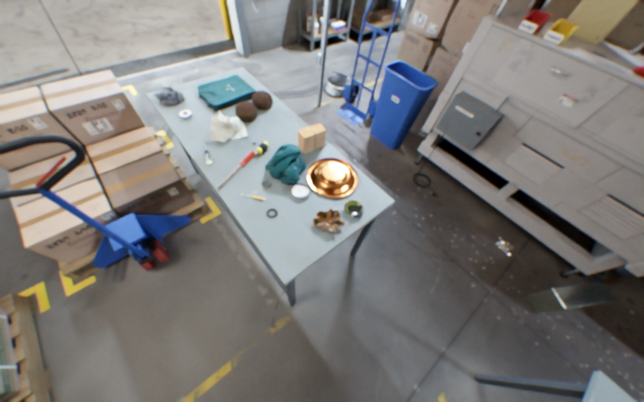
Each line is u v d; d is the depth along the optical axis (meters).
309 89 3.236
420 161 2.648
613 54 1.339
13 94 1.593
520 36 1.414
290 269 1.033
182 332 1.554
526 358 1.650
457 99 1.769
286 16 3.561
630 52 1.360
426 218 2.228
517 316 1.803
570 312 1.857
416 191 2.401
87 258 1.633
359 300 1.765
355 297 1.774
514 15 1.565
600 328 1.809
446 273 1.944
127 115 1.833
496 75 1.592
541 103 1.489
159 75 3.106
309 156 1.419
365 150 2.667
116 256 1.708
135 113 1.859
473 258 2.041
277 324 1.629
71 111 1.611
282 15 3.514
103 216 1.520
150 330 1.544
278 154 1.223
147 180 1.671
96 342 1.484
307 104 3.044
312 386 1.459
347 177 1.307
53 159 1.697
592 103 1.325
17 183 1.565
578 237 2.264
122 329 1.534
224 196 1.209
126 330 1.533
